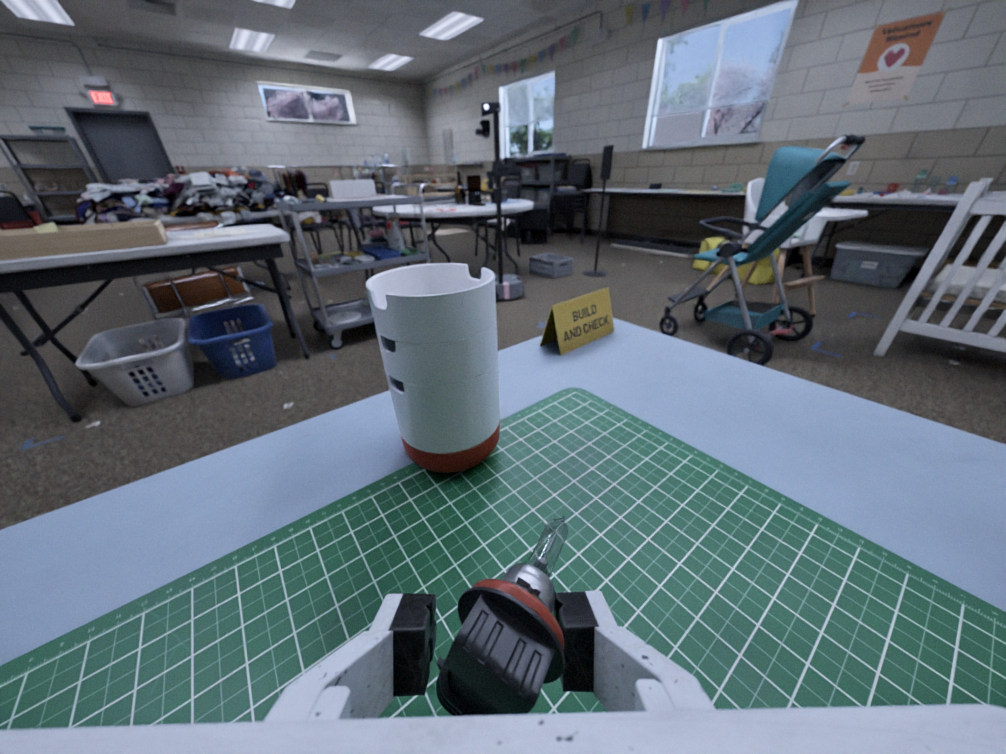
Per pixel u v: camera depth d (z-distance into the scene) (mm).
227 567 258
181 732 57
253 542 276
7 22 5094
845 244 3412
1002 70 2750
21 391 1947
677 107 4568
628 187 5398
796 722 59
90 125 6043
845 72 3363
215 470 349
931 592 233
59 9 4729
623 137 5210
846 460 342
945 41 2901
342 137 8131
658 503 299
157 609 234
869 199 2980
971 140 2955
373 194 2288
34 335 2663
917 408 1634
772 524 279
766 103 3946
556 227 6408
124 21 5124
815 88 3547
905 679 194
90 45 5662
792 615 223
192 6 4730
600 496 307
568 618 95
